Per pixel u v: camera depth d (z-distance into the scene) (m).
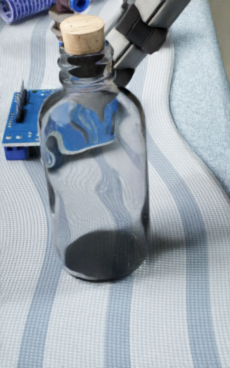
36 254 0.344
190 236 0.346
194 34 0.515
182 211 0.361
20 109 0.420
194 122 0.426
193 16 0.537
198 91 0.454
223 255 0.334
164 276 0.327
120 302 0.317
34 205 0.374
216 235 0.345
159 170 0.389
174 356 0.291
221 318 0.305
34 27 0.535
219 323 0.303
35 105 0.428
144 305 0.314
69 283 0.328
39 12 0.555
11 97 0.461
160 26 0.335
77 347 0.299
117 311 0.313
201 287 0.320
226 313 0.307
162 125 0.423
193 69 0.476
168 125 0.423
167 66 0.477
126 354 0.294
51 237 0.353
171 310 0.311
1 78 0.481
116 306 0.315
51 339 0.303
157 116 0.431
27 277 0.333
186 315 0.308
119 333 0.303
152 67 0.478
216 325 0.302
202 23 0.528
